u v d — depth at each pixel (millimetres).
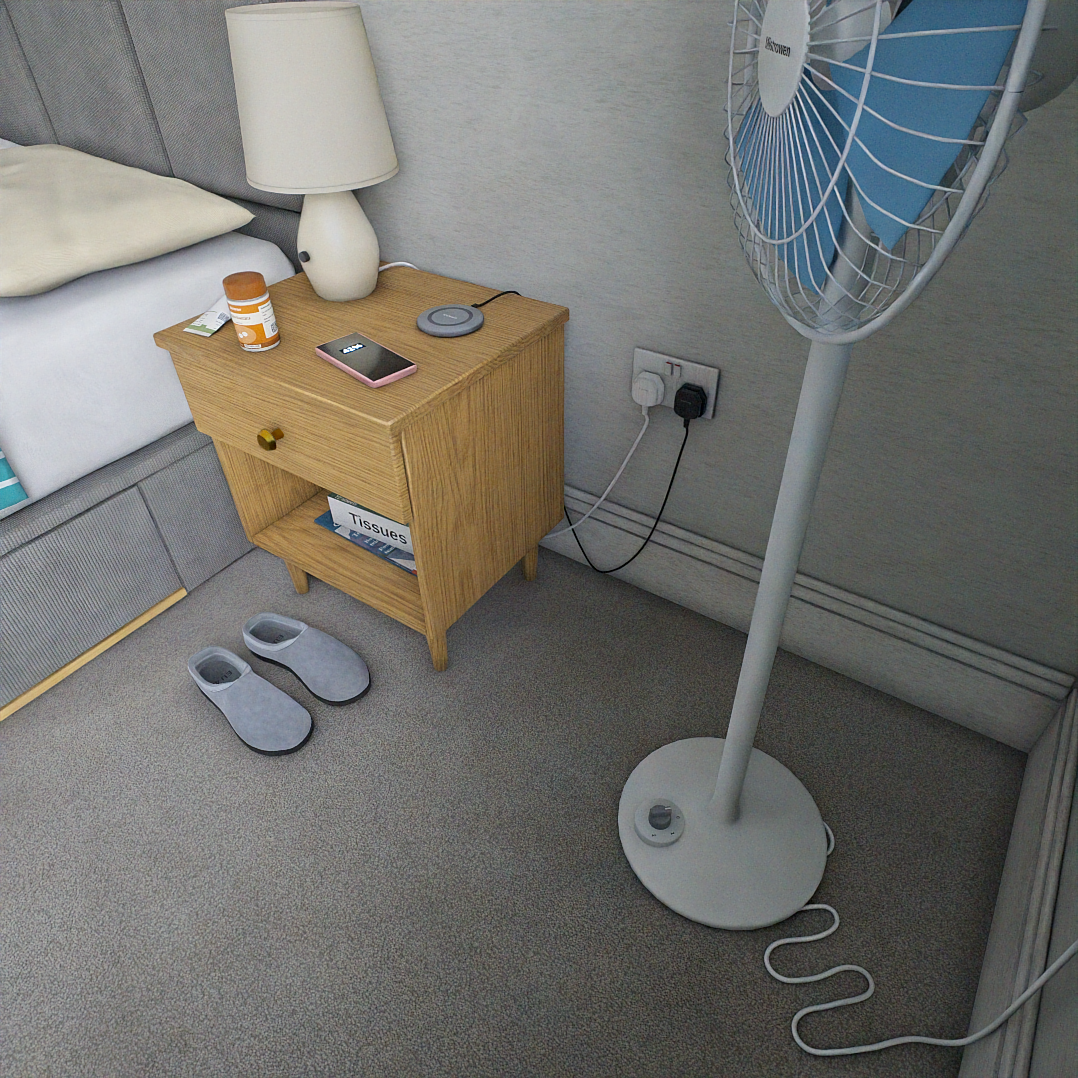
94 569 1246
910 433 1027
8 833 1110
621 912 1005
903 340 966
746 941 974
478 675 1323
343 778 1170
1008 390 928
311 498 1470
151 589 1352
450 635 1398
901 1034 891
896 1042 878
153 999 935
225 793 1154
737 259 1032
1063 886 839
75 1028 912
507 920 1000
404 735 1229
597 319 1217
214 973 957
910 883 1028
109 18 1320
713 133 961
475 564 1217
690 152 990
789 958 957
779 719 1239
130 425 1218
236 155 1324
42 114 1611
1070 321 852
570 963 958
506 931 990
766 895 996
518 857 1067
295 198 1299
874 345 990
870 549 1162
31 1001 936
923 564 1124
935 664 1187
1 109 1683
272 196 1330
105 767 1194
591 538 1487
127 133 1468
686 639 1379
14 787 1169
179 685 1319
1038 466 956
